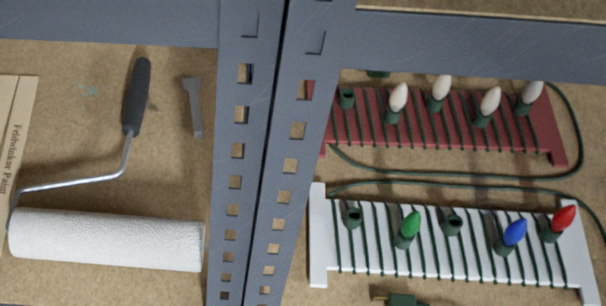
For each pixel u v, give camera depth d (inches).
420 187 33.41
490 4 14.80
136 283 31.07
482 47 15.32
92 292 30.88
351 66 16.19
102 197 33.43
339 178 33.75
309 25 15.15
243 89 17.67
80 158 34.64
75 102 36.51
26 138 35.35
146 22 16.16
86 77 37.40
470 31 14.97
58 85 37.15
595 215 32.24
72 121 35.86
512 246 30.05
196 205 33.10
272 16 15.57
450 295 30.50
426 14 14.72
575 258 30.78
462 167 33.97
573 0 14.85
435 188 33.37
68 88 37.02
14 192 33.68
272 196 20.86
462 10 14.72
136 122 34.34
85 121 35.84
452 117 34.96
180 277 31.18
